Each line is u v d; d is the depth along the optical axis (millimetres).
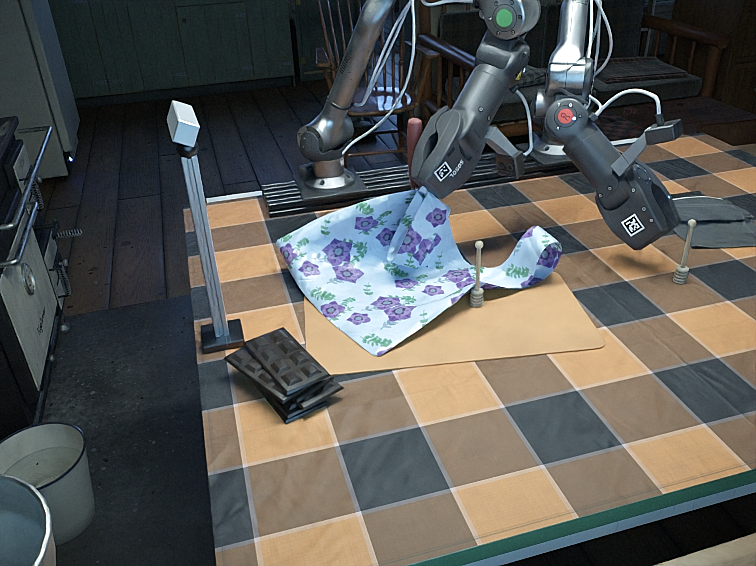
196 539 1707
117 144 4327
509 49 1048
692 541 1659
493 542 684
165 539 1710
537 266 1123
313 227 1110
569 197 1388
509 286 1084
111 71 4913
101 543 1705
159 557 1665
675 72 3726
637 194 1051
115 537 1720
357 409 857
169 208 3454
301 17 5256
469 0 1095
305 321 1027
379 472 766
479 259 1009
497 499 728
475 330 992
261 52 5154
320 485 752
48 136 2091
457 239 1245
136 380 2261
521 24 1009
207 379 918
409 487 746
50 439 1782
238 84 5291
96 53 4827
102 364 2342
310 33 5342
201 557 1661
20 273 1820
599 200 1102
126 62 4913
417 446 799
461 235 1258
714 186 1412
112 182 3777
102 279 2851
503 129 3501
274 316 1045
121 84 4976
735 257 1156
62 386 2246
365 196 1388
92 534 1730
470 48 3863
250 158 4033
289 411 842
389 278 1122
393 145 4147
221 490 751
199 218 889
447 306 1001
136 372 2298
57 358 2381
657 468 758
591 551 1643
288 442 811
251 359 899
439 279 1113
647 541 1663
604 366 915
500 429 819
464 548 676
